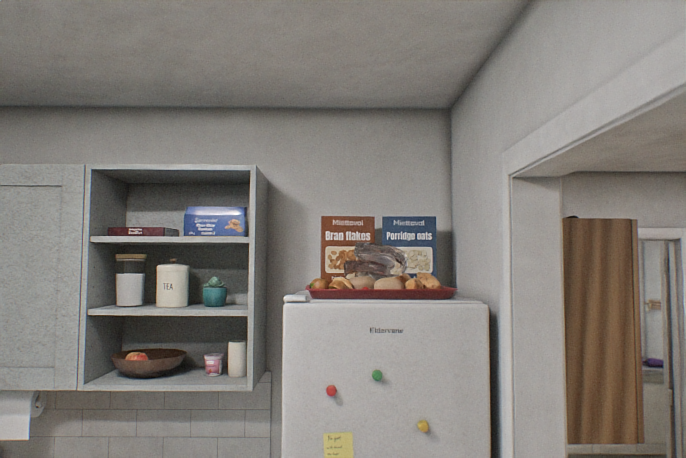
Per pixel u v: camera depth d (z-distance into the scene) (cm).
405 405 145.6
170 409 205.5
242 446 204.7
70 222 177.8
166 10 131.8
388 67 169.3
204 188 210.2
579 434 147.0
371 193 212.4
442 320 147.1
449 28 141.1
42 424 204.8
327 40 149.1
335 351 146.4
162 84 186.4
